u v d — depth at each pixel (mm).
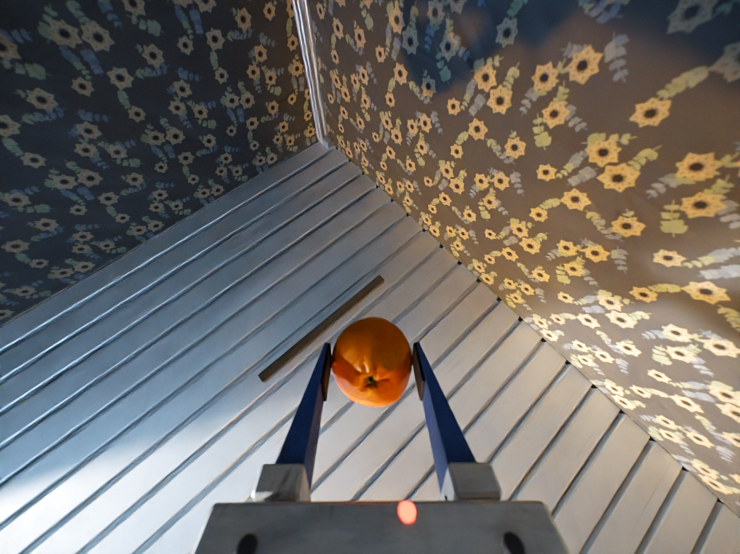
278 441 399
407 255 520
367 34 353
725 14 153
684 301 258
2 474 380
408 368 173
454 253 514
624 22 182
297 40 446
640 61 187
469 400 424
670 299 266
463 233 455
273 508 89
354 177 596
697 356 281
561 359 450
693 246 227
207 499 372
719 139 181
